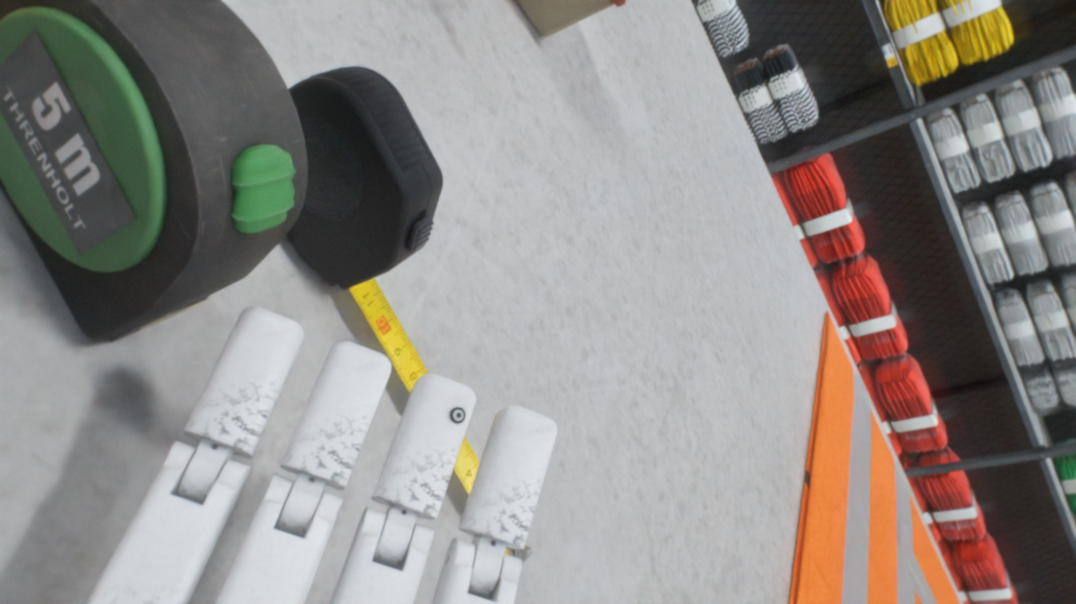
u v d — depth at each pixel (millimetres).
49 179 159
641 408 397
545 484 312
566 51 447
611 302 404
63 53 144
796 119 2216
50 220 164
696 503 418
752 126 2283
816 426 629
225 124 149
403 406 260
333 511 154
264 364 157
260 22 256
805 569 503
